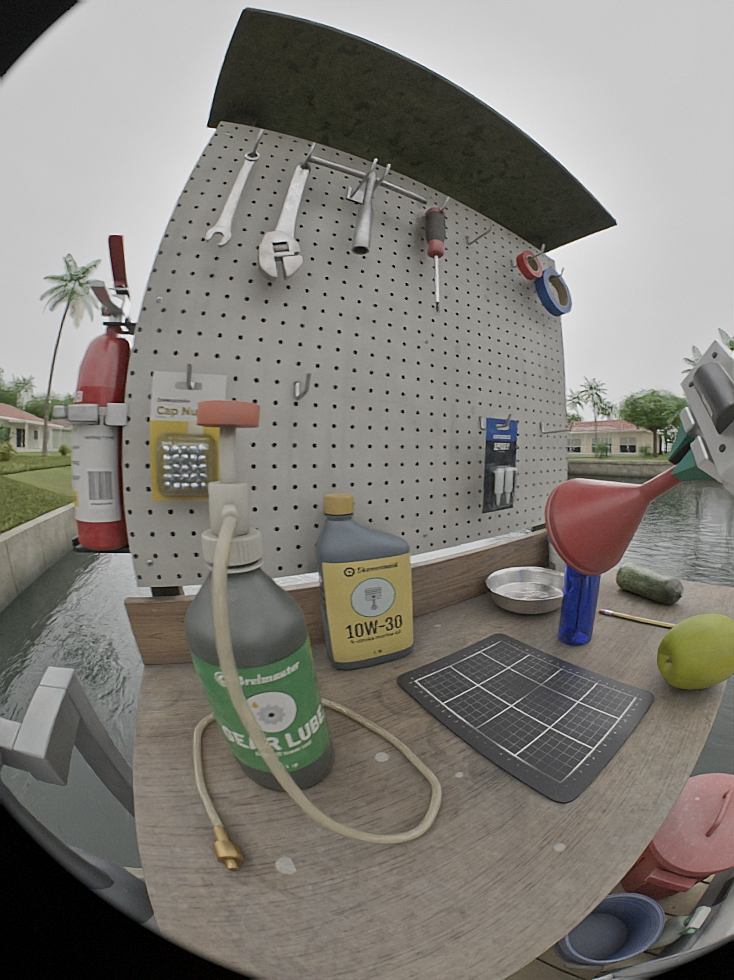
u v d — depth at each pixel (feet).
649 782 0.424
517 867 0.255
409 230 1.555
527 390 2.126
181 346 0.919
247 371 1.090
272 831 0.288
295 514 1.204
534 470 2.156
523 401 2.096
